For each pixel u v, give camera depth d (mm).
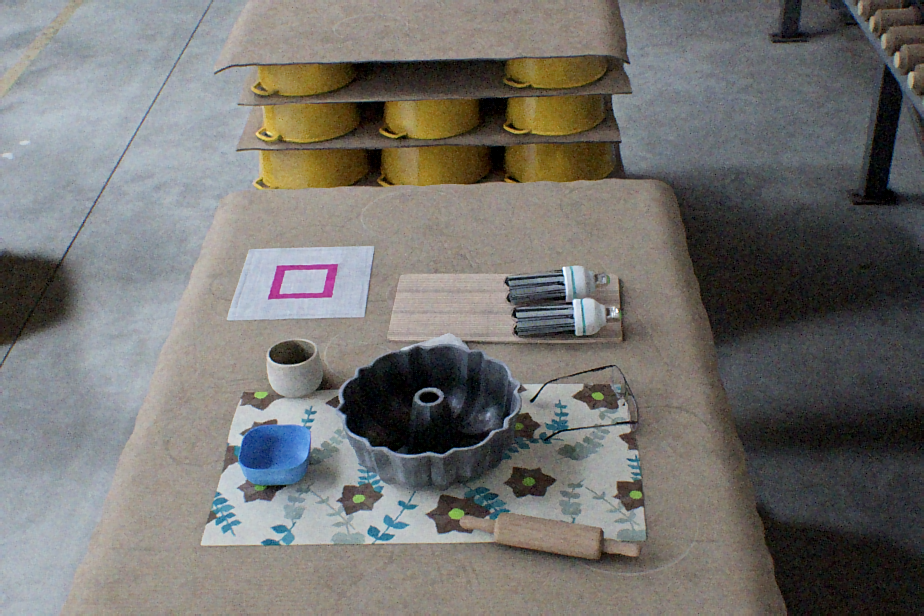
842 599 2491
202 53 5186
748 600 1505
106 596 1557
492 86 2779
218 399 1893
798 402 3032
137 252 3801
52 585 2624
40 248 3850
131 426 3073
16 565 2680
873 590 2508
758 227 3757
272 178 2929
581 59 2727
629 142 4290
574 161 2849
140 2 5770
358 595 1539
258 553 1609
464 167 2888
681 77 4745
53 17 5649
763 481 2797
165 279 3659
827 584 2527
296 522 1653
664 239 2238
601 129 2834
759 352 3215
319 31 2794
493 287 2119
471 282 2136
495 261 2199
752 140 4260
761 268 3560
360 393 1775
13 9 5768
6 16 5690
